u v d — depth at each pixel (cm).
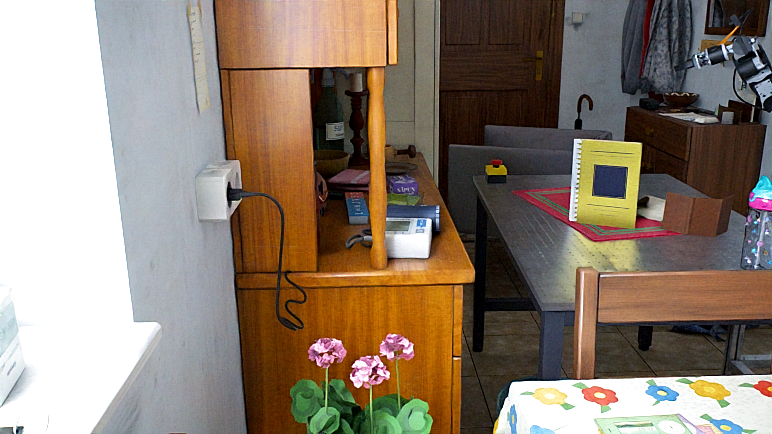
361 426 98.8
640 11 383.6
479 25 420.1
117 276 68.6
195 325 95.0
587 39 424.2
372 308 125.8
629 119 350.5
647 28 374.9
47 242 67.3
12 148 64.7
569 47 425.2
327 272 123.3
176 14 88.5
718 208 181.5
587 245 178.2
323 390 112.5
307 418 103.4
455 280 124.0
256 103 114.7
